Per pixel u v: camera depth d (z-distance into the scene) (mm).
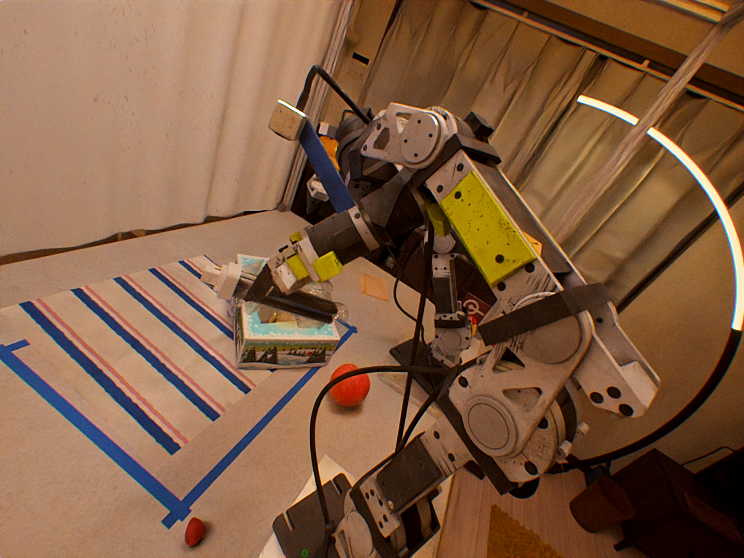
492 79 1494
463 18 1500
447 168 265
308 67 1011
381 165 349
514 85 1495
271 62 894
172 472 453
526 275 218
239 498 460
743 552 1296
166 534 399
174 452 472
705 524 1334
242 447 517
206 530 418
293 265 304
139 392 519
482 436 234
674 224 1400
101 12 540
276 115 268
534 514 1524
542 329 202
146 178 780
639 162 1400
